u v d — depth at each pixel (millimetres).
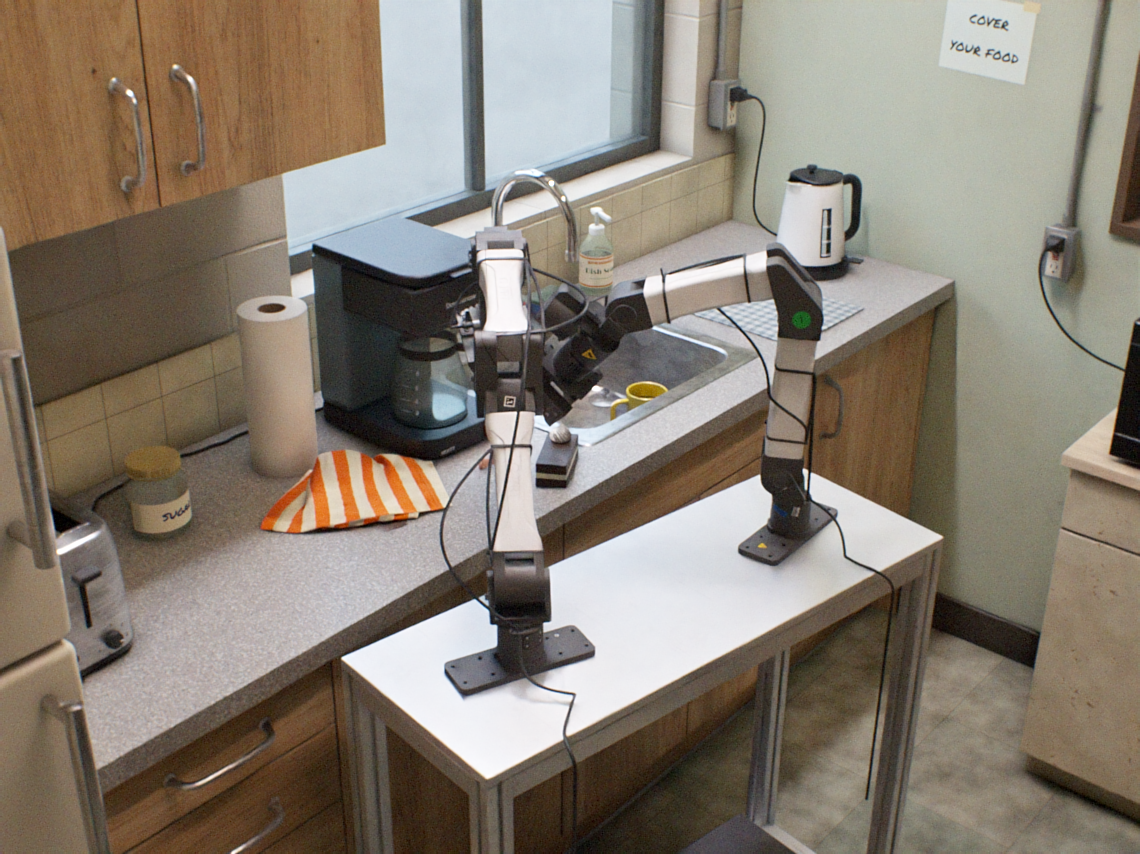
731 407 2728
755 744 2770
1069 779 3162
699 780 3178
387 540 2287
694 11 3338
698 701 3068
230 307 2543
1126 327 3126
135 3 1849
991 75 3121
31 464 1361
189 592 2147
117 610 1972
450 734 1866
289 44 2056
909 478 3581
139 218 2345
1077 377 3238
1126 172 2995
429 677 1971
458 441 2538
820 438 3133
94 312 2332
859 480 3356
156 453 2268
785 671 2691
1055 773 3180
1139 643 2882
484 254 2126
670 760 3192
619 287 2177
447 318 2430
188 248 2437
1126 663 2916
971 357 3390
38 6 1749
